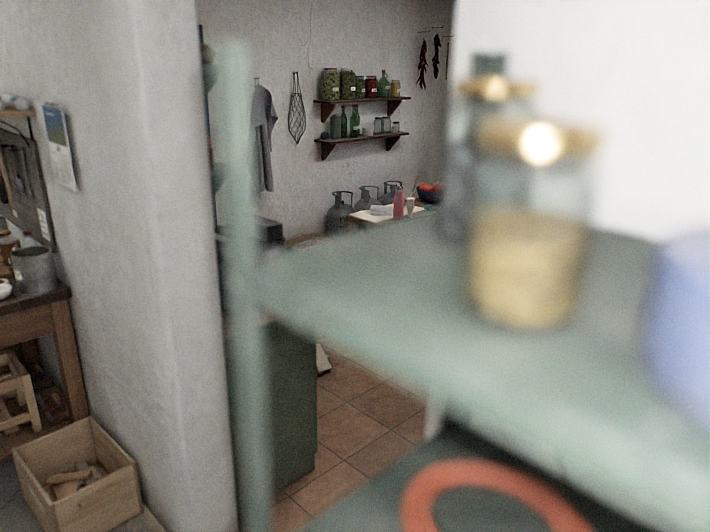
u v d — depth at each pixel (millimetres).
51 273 2304
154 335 1791
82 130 1815
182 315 1722
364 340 398
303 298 440
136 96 1469
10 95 2177
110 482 2133
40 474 2363
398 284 467
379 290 454
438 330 389
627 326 400
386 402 3046
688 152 575
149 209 1583
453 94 764
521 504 726
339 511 710
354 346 408
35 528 2201
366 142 5550
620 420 295
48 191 2253
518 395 315
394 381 3245
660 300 325
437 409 933
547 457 307
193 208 1652
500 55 688
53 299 2303
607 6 598
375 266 507
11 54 2171
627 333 389
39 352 3130
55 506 1991
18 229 2779
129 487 2203
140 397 2040
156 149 1524
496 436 854
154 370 1867
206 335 1807
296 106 4825
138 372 1990
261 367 568
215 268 1763
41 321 2340
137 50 1422
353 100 4980
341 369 3360
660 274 328
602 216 656
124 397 2183
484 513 710
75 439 2440
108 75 1564
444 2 5824
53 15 1756
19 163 2394
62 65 1804
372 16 5171
